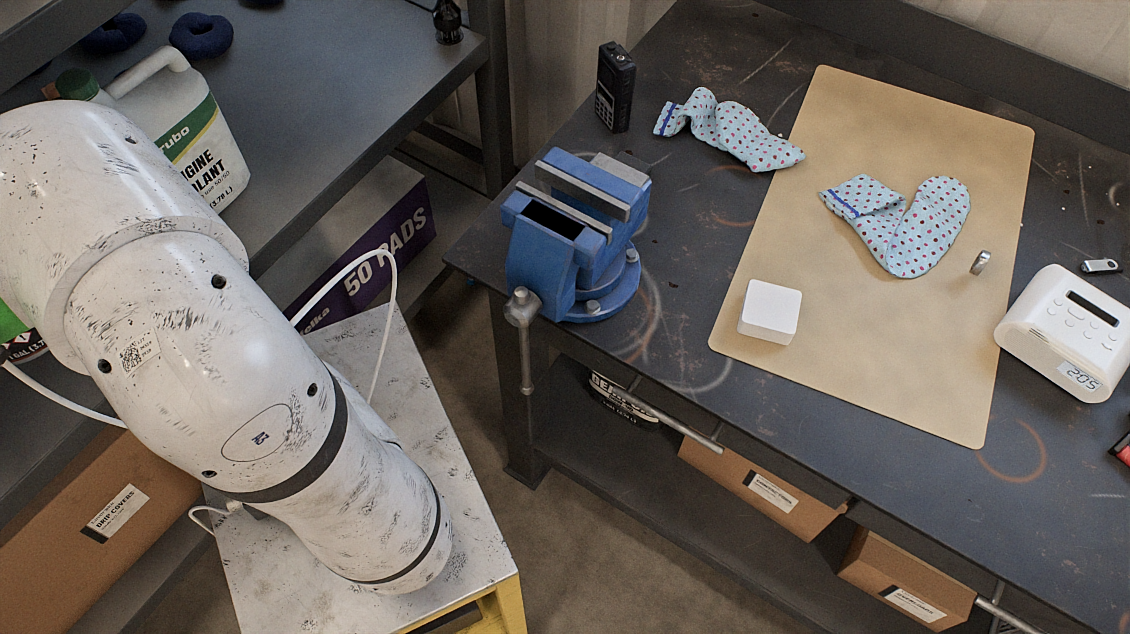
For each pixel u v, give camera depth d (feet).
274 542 3.214
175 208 1.443
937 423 3.086
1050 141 3.908
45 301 1.350
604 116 3.879
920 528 2.871
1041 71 3.815
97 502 3.943
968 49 3.947
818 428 3.078
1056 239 3.581
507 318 3.012
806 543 4.842
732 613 5.405
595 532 5.695
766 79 4.117
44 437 3.237
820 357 3.238
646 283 3.431
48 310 1.359
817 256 3.508
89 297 1.346
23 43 2.322
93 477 3.824
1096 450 3.035
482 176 7.467
